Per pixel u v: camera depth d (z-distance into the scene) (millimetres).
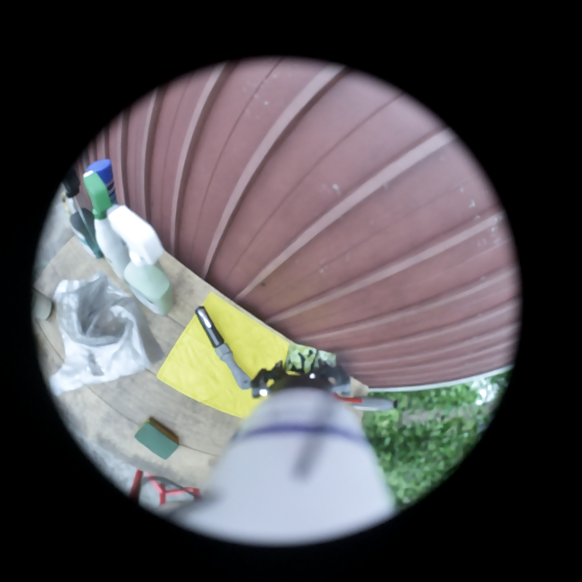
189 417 270
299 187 187
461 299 178
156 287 206
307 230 227
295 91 69
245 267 377
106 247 160
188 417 268
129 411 189
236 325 427
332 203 190
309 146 133
